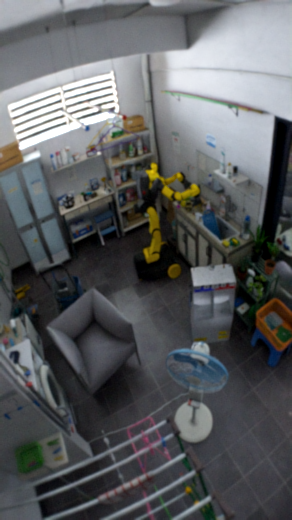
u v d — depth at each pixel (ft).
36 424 4.649
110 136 12.548
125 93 12.165
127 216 15.467
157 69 11.056
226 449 6.850
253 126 7.374
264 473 6.085
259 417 7.351
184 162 12.304
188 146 11.429
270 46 5.430
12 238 13.163
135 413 8.096
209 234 9.791
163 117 12.512
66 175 13.012
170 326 10.476
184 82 9.720
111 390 8.781
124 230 15.070
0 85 6.372
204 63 8.139
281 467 6.077
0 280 9.689
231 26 6.242
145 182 9.840
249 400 7.829
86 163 13.222
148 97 12.391
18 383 3.873
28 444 4.737
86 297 8.888
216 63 7.609
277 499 5.444
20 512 4.726
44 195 11.617
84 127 4.687
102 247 14.823
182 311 10.936
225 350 9.343
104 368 7.855
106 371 7.875
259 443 6.764
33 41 6.146
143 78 11.817
